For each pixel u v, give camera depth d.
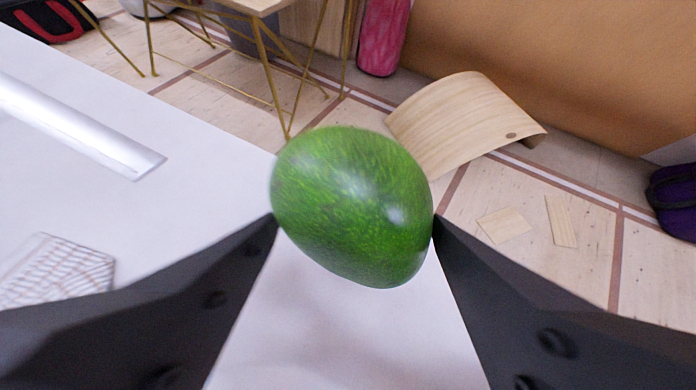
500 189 1.212
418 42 1.440
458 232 0.084
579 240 1.121
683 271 1.102
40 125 0.271
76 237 0.223
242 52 1.419
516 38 1.214
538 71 1.285
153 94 1.263
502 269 0.064
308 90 1.404
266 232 0.091
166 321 0.051
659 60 1.051
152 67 1.289
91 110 0.292
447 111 1.099
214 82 1.353
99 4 1.578
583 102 1.306
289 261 0.233
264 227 0.089
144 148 0.272
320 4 1.325
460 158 1.051
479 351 0.072
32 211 0.229
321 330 0.209
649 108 1.199
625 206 1.246
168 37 1.495
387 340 0.210
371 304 0.223
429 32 1.370
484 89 1.118
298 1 1.369
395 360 0.204
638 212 1.236
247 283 0.083
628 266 1.084
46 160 0.255
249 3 0.549
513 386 0.055
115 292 0.051
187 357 0.059
